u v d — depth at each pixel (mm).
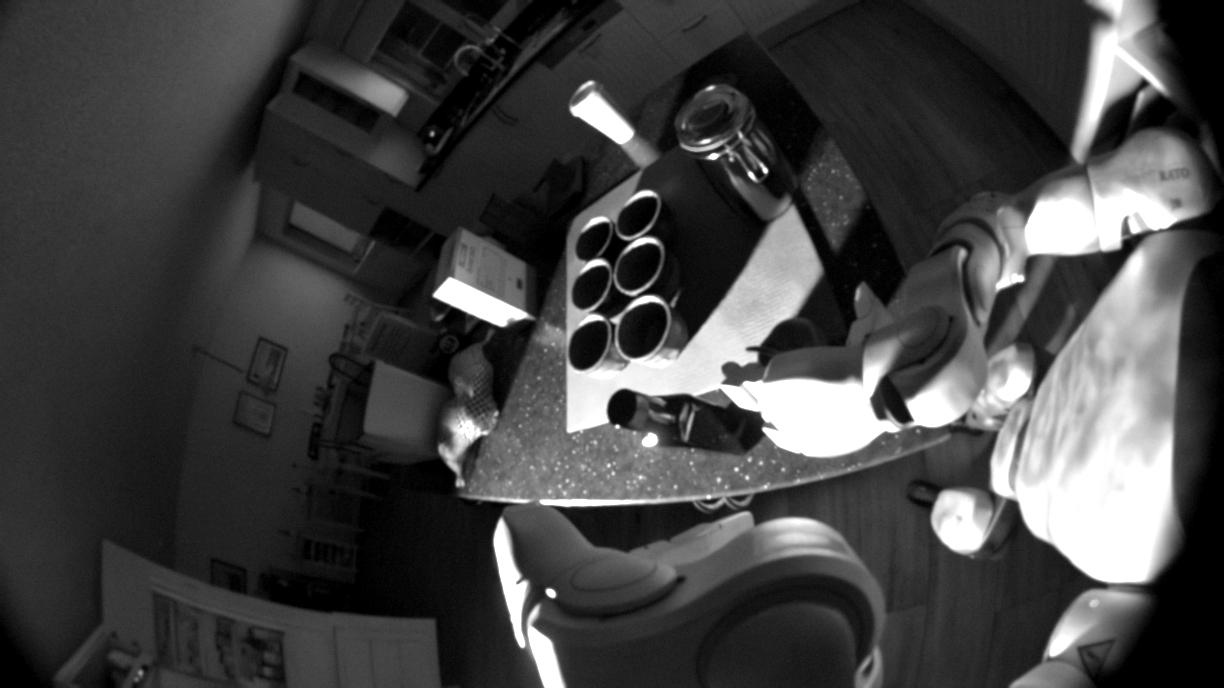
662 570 90
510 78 2058
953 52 804
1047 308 449
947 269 128
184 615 629
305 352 4273
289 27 1654
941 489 597
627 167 773
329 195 2890
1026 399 199
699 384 465
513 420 730
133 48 393
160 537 1476
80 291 545
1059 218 87
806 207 434
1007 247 129
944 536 277
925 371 116
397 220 3302
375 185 2851
